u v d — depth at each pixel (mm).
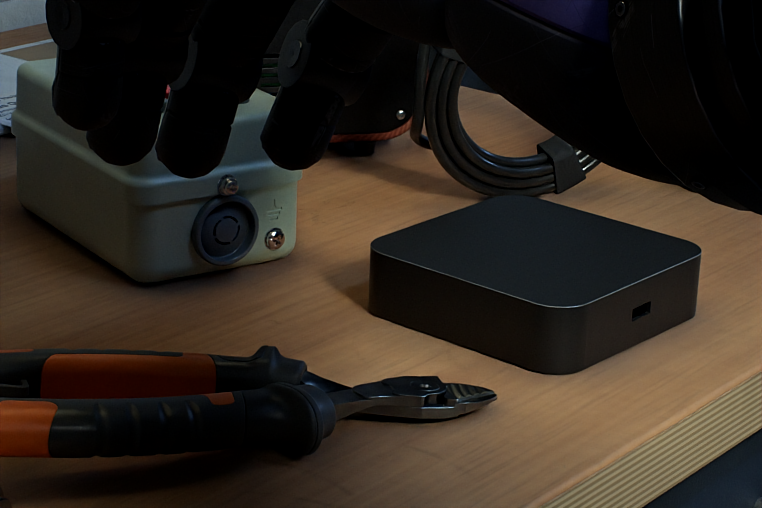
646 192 982
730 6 397
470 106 1121
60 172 866
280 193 848
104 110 615
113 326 786
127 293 821
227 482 660
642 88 421
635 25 417
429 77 904
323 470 672
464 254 800
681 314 810
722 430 758
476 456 687
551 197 968
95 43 605
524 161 958
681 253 811
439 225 833
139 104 652
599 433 709
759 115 401
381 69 1005
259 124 833
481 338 773
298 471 670
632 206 960
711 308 833
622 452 697
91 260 857
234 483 659
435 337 789
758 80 400
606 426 715
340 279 847
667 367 770
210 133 684
